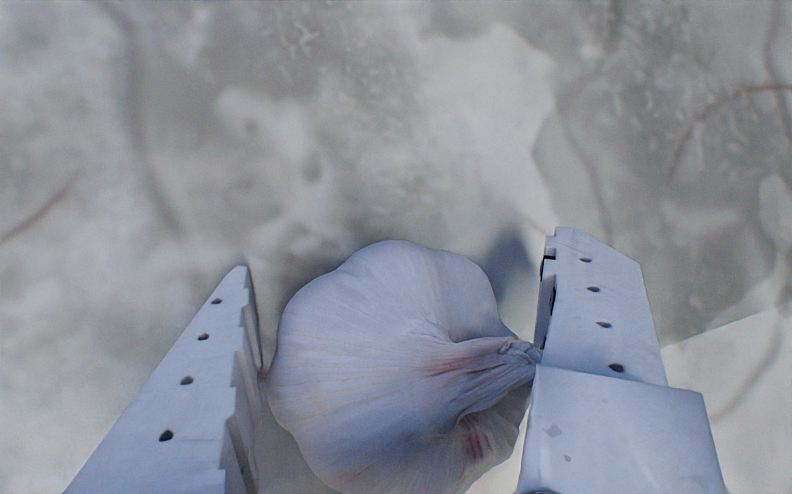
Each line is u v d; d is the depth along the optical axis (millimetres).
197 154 124
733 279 158
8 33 117
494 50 147
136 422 72
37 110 117
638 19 161
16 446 108
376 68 138
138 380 116
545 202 146
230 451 72
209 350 85
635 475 50
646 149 156
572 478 50
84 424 112
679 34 164
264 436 120
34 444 109
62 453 110
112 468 66
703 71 165
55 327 113
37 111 117
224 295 98
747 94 168
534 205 145
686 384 150
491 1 149
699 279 155
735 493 149
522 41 150
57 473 110
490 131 144
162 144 122
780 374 158
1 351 110
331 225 130
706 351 153
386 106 138
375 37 139
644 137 156
